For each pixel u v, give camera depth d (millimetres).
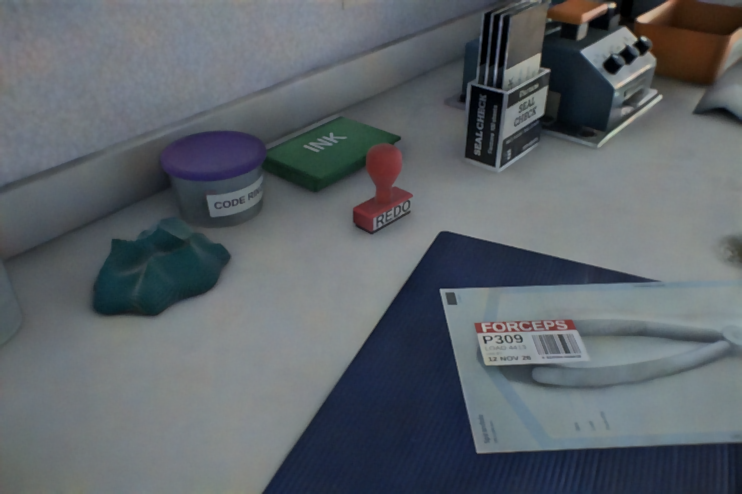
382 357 389
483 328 391
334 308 431
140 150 529
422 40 773
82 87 489
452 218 524
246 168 489
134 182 536
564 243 494
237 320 421
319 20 654
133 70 516
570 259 476
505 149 580
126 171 526
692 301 431
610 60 624
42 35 453
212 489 317
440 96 742
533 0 815
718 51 737
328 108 688
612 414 351
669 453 331
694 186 566
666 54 774
